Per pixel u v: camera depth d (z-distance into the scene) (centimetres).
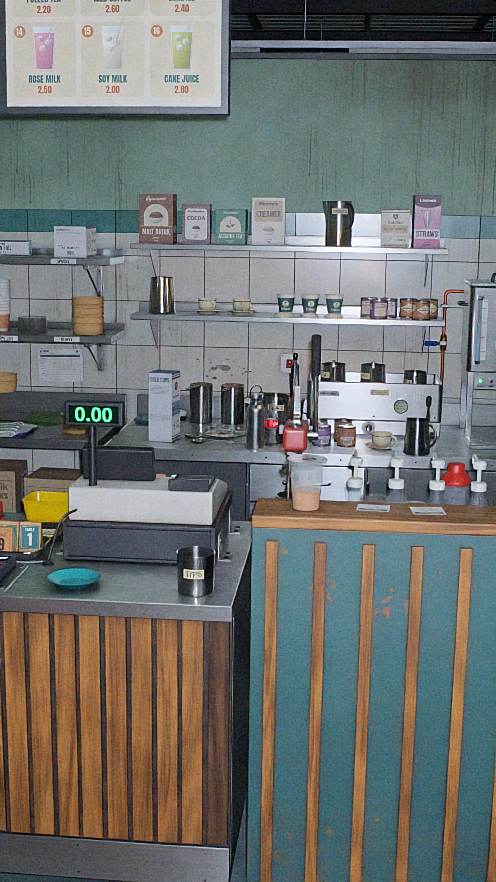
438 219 479.7
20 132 503.4
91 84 279.3
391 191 494.0
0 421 503.6
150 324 496.1
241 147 496.1
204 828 280.8
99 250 508.9
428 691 266.2
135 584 280.1
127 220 506.8
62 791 280.9
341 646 265.9
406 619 263.2
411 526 257.8
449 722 267.2
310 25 1070.7
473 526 256.5
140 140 499.4
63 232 482.9
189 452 449.6
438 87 483.7
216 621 266.6
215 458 449.1
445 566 259.9
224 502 318.1
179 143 498.2
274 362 513.3
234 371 515.7
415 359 507.3
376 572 261.7
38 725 278.0
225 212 488.0
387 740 269.5
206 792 278.8
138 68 277.6
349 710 268.9
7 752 281.7
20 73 280.3
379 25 1063.5
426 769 270.1
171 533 293.7
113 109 280.1
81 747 278.1
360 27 1077.1
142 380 520.4
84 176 504.7
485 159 487.8
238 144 496.0
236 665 283.7
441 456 443.2
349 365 510.5
